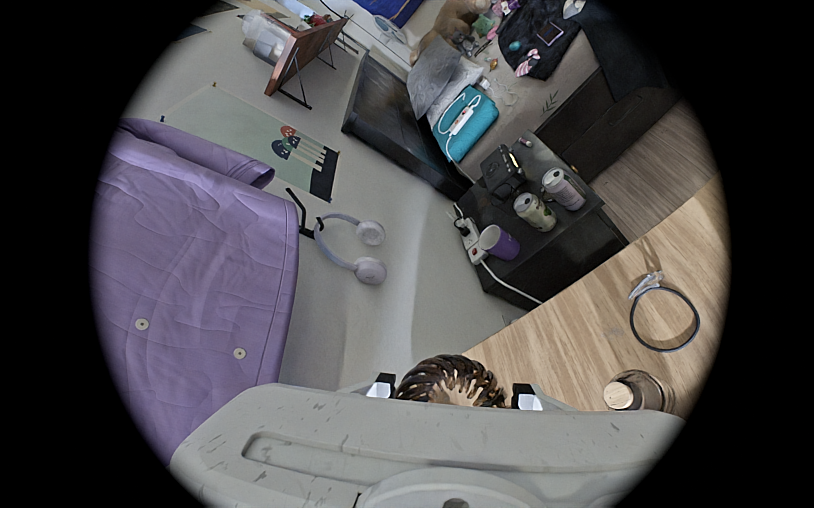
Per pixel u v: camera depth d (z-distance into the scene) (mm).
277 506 63
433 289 729
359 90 1171
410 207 959
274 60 1003
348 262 538
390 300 598
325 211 651
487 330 769
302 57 1016
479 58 1495
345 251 607
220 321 276
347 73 1627
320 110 1008
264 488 68
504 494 59
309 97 1024
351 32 2928
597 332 259
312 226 591
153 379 205
